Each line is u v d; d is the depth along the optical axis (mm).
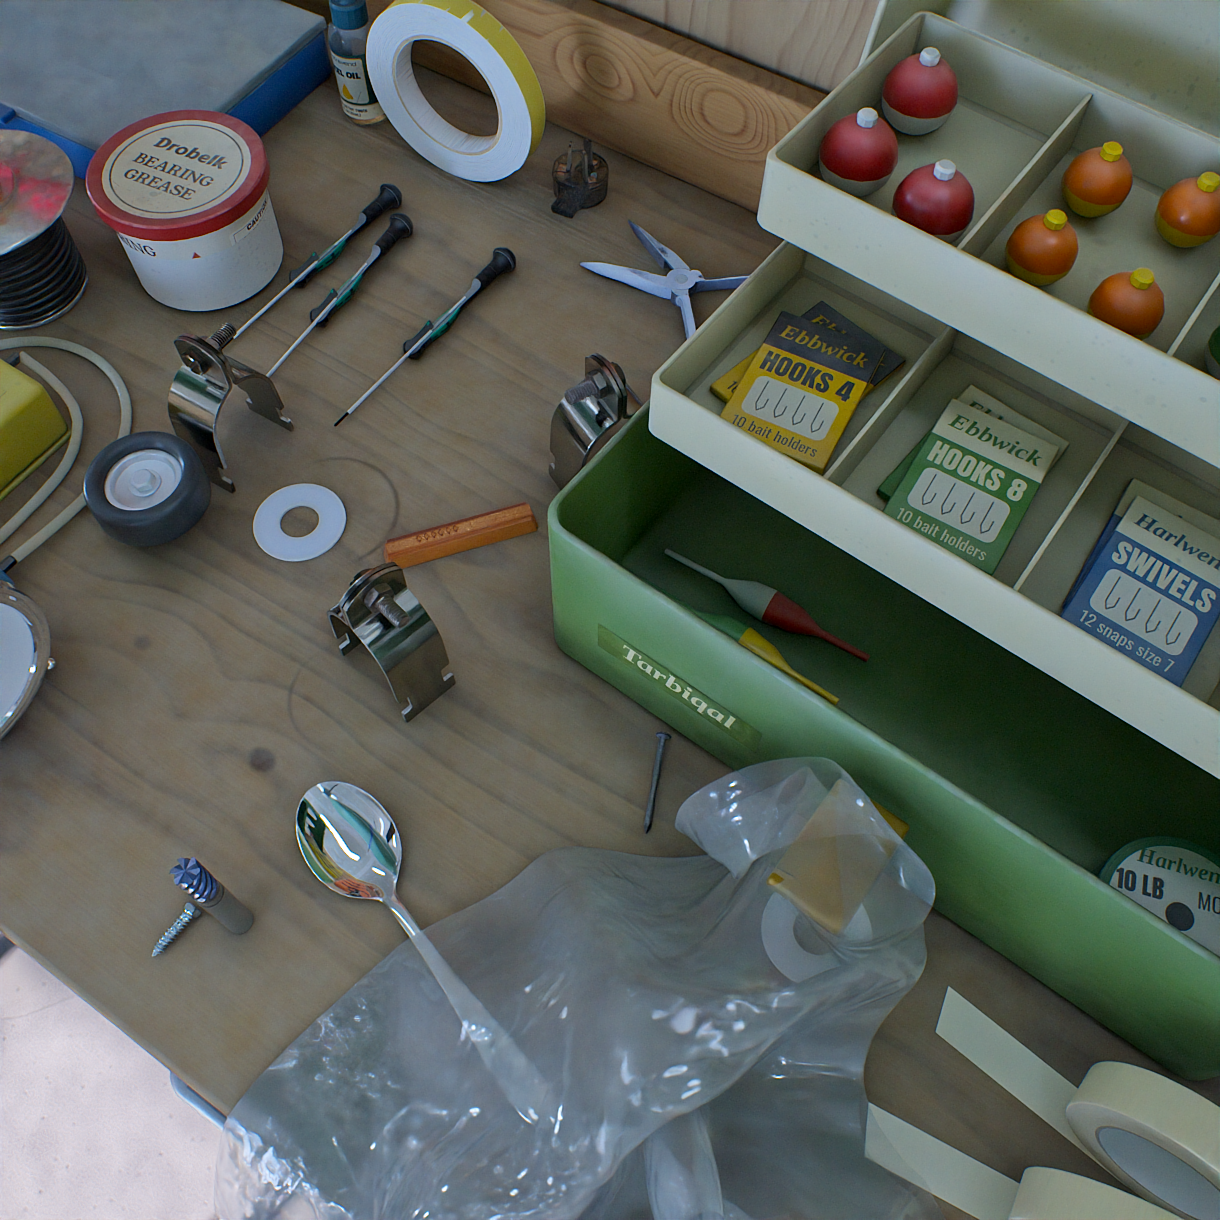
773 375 484
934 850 462
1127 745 547
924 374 484
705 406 487
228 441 636
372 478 625
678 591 587
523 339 677
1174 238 437
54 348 669
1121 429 448
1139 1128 404
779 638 574
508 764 542
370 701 557
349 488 621
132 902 506
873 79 468
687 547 600
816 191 421
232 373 568
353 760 542
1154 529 447
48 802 529
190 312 685
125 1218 1225
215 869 514
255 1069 472
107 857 516
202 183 635
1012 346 415
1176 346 384
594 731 551
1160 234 443
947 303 420
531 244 717
